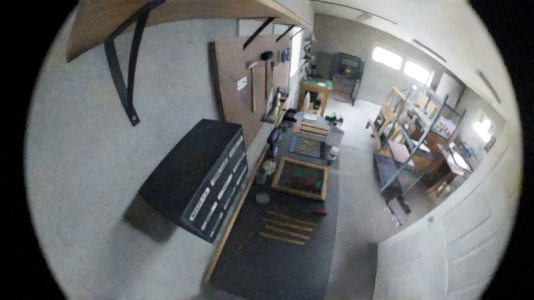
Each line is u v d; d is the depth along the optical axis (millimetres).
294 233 877
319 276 689
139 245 262
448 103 845
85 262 83
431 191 1858
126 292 167
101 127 152
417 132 1440
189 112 400
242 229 888
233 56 483
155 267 311
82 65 69
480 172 337
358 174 2334
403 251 988
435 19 450
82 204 115
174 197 269
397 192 1930
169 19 174
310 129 1619
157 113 287
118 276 164
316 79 3015
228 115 591
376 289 1062
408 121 1607
